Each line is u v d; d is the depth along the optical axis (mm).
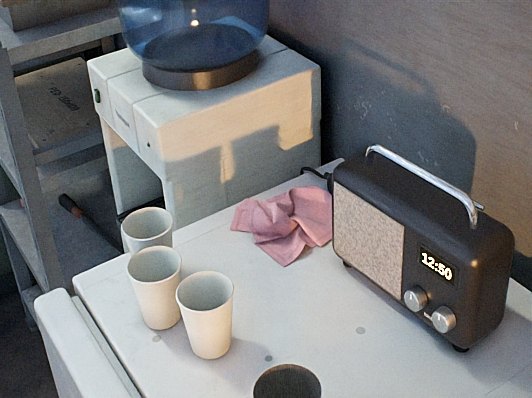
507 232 869
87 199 2059
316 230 1137
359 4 1213
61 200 2016
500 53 988
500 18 969
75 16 1573
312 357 943
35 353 2205
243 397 898
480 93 1043
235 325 997
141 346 976
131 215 1066
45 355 2196
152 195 1567
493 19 980
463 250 850
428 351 939
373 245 977
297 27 1395
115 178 1501
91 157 1672
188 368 941
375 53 1218
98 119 1704
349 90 1315
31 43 1475
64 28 1522
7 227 2003
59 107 1764
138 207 1544
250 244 1134
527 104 976
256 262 1099
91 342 994
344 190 988
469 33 1025
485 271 853
